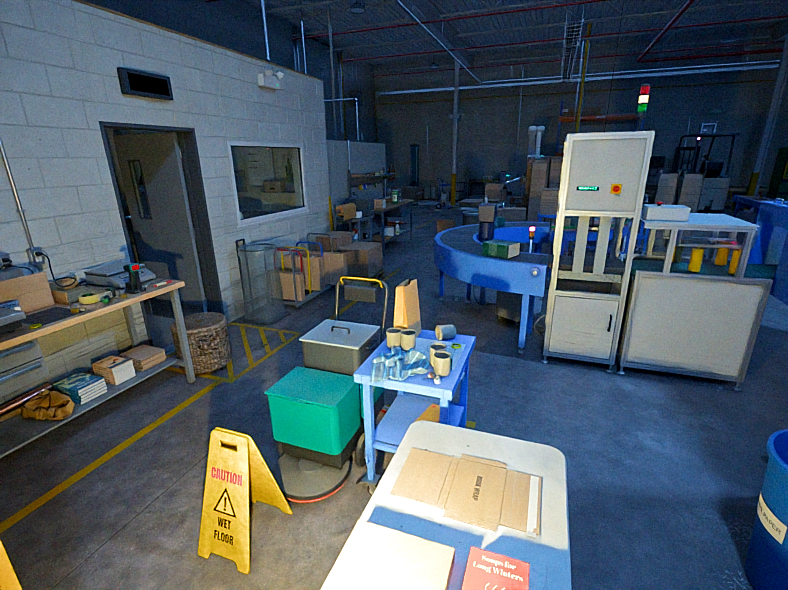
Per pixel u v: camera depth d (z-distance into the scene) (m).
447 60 15.099
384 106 17.477
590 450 2.609
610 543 1.982
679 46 13.585
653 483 2.340
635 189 3.071
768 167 13.755
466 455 1.513
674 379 3.418
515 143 16.176
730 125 13.758
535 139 11.362
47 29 2.799
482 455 1.515
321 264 5.424
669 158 14.614
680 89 13.919
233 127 4.496
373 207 7.457
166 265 4.631
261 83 4.765
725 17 11.682
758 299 3.017
